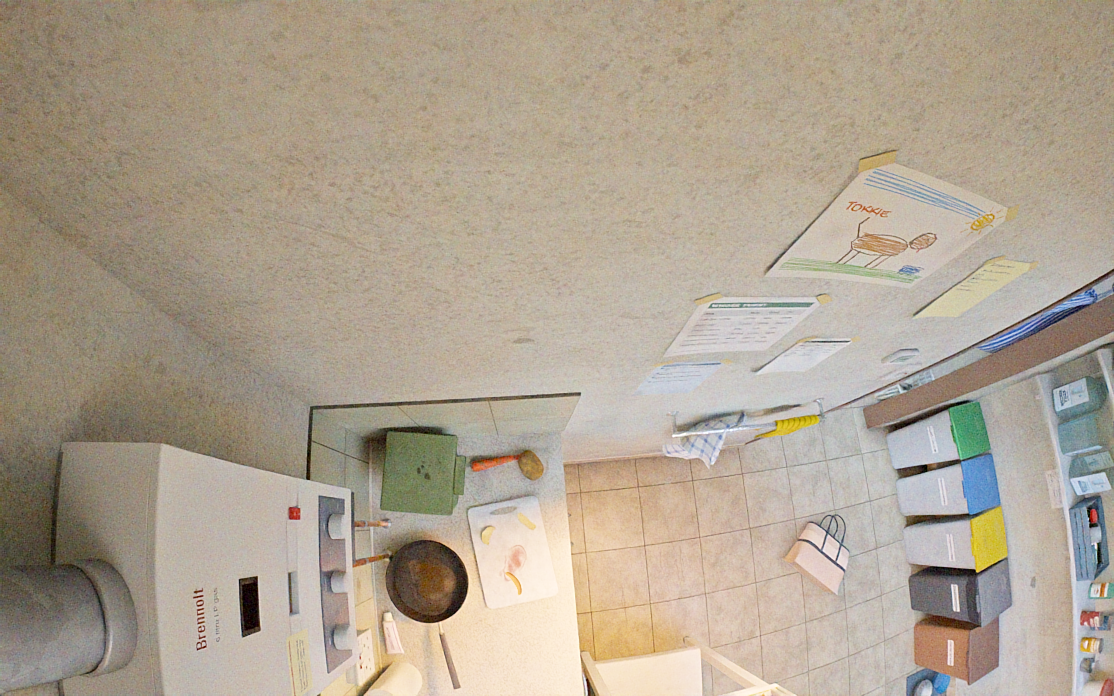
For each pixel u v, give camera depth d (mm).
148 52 150
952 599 1694
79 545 232
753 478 2222
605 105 262
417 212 351
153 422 402
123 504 251
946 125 249
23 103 130
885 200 351
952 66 195
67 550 227
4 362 196
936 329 730
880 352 853
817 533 2024
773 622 1970
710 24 200
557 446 1296
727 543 2099
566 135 287
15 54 99
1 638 104
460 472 1050
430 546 1166
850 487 2246
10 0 71
